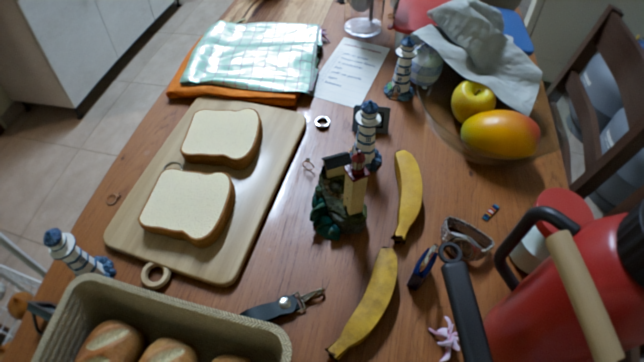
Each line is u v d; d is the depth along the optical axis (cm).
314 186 56.1
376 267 45.2
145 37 216.5
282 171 56.1
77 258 40.9
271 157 57.6
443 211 53.8
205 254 47.6
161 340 38.3
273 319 43.5
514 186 56.8
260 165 56.6
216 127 57.7
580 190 68.5
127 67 197.9
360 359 41.5
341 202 50.4
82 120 172.2
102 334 37.2
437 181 57.1
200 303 45.0
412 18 73.2
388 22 84.9
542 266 32.3
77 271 41.9
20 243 130.2
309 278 47.5
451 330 41.8
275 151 58.3
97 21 163.7
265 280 47.2
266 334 37.0
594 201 146.5
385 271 44.8
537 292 31.1
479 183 57.0
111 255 48.4
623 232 23.4
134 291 38.0
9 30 128.9
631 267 22.2
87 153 159.1
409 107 67.0
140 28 198.5
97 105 178.7
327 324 44.0
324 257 49.3
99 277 38.7
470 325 32.5
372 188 56.1
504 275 38.8
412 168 54.4
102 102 180.1
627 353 44.7
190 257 47.3
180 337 42.0
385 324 44.0
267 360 40.8
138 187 53.7
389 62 75.1
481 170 58.6
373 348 42.3
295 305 44.3
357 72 72.8
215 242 48.7
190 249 47.9
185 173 52.2
